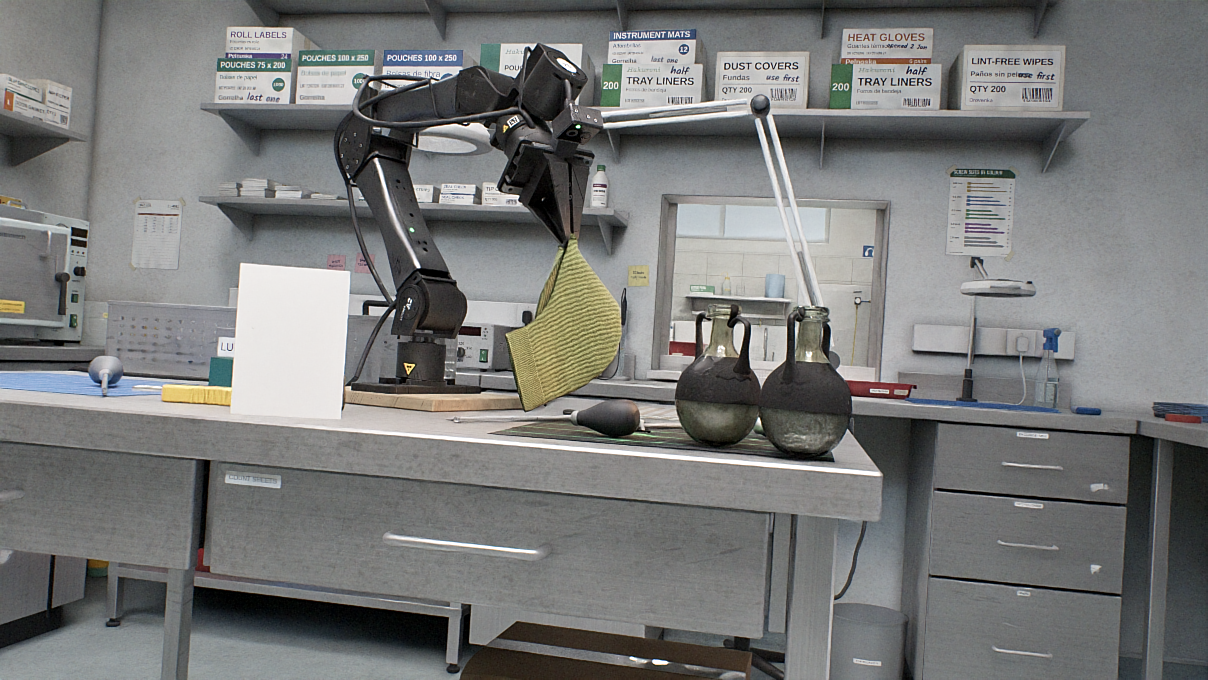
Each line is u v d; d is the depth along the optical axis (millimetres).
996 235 3323
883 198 3403
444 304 1263
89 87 4016
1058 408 3235
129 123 4021
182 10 3985
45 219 3085
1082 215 3270
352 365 1518
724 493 811
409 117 1305
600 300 1085
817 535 826
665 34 3287
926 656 2696
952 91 3238
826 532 824
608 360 1081
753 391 891
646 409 1516
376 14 3810
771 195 3481
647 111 1511
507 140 1155
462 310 1285
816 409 822
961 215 3348
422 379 1267
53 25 3808
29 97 3435
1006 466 2667
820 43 3461
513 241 3672
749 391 888
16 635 3010
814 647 824
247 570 926
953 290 3347
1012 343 3241
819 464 822
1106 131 3263
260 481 925
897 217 3392
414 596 891
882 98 3125
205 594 3704
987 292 2789
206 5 3963
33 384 1198
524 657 1466
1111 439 2616
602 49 3622
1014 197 3316
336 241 3818
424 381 1264
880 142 3410
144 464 951
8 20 3596
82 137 3623
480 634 2957
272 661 2992
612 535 855
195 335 1575
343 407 1092
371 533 901
